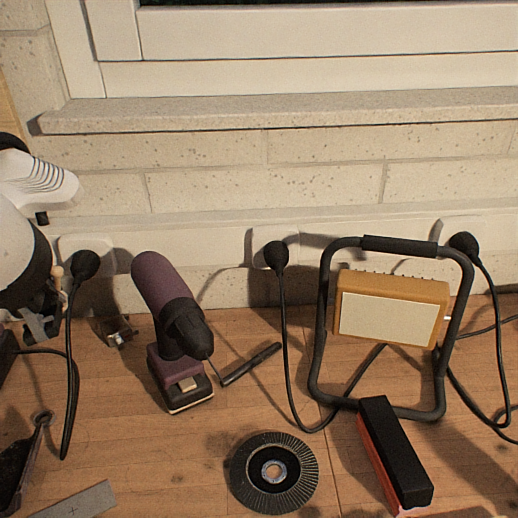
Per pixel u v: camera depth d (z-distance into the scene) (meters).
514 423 0.711
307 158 0.763
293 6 0.696
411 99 0.725
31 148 0.718
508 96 0.731
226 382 0.761
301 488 0.617
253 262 0.801
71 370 0.666
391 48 0.714
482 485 0.632
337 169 0.779
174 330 0.569
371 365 0.808
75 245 0.752
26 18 0.617
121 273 0.820
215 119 0.673
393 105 0.700
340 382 0.777
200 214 0.792
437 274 0.933
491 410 0.731
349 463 0.658
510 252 0.861
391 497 0.607
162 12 0.662
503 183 0.821
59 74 0.698
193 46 0.690
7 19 0.616
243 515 0.601
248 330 0.882
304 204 0.813
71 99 0.739
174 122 0.672
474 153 0.782
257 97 0.742
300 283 0.919
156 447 0.681
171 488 0.631
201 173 0.764
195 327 0.553
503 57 0.751
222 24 0.676
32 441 0.623
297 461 0.652
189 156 0.745
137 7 0.684
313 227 0.792
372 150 0.763
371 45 0.709
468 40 0.716
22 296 0.352
